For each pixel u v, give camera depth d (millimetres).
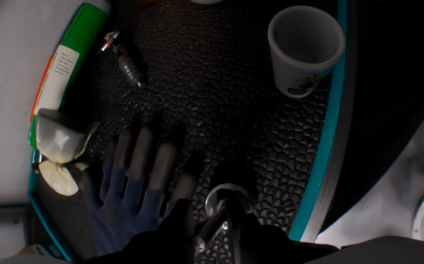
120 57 176
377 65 1053
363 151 941
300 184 127
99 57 220
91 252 143
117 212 128
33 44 173
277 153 138
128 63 173
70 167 155
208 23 187
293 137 138
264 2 180
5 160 141
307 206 125
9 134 152
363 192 216
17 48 144
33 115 154
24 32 148
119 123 178
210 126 155
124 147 144
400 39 1051
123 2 248
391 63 1029
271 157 138
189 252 62
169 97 171
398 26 1079
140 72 172
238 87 159
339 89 143
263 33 169
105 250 122
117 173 139
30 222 175
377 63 1056
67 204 168
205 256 124
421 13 1047
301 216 123
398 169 202
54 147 126
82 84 215
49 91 164
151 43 198
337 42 92
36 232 176
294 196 126
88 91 206
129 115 177
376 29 1120
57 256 145
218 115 156
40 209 170
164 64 184
